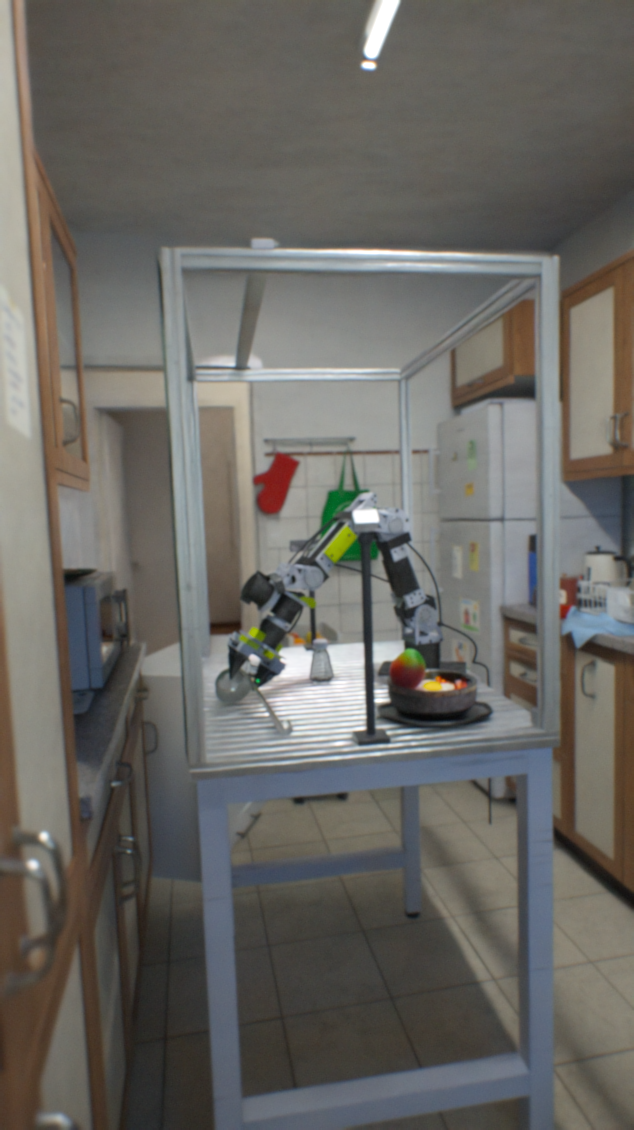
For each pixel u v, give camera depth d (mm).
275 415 3229
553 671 1214
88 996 976
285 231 3068
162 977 1914
